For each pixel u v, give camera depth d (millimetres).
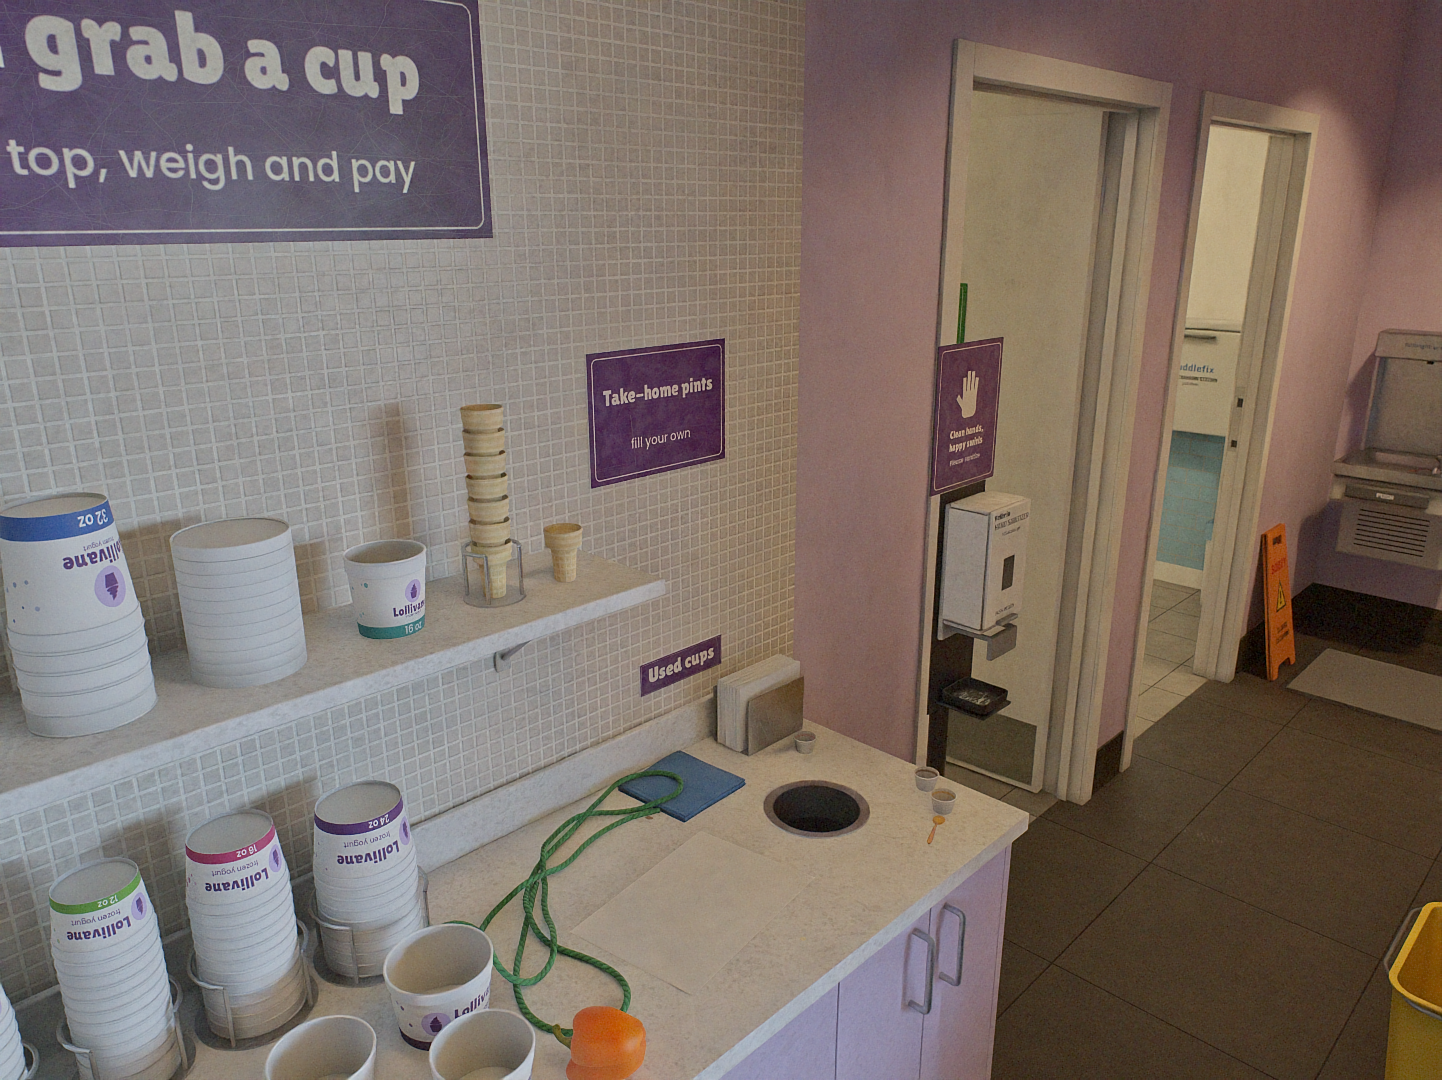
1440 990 2290
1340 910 2868
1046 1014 2495
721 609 1920
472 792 1592
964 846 1606
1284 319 3831
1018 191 3017
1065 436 3090
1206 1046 2399
